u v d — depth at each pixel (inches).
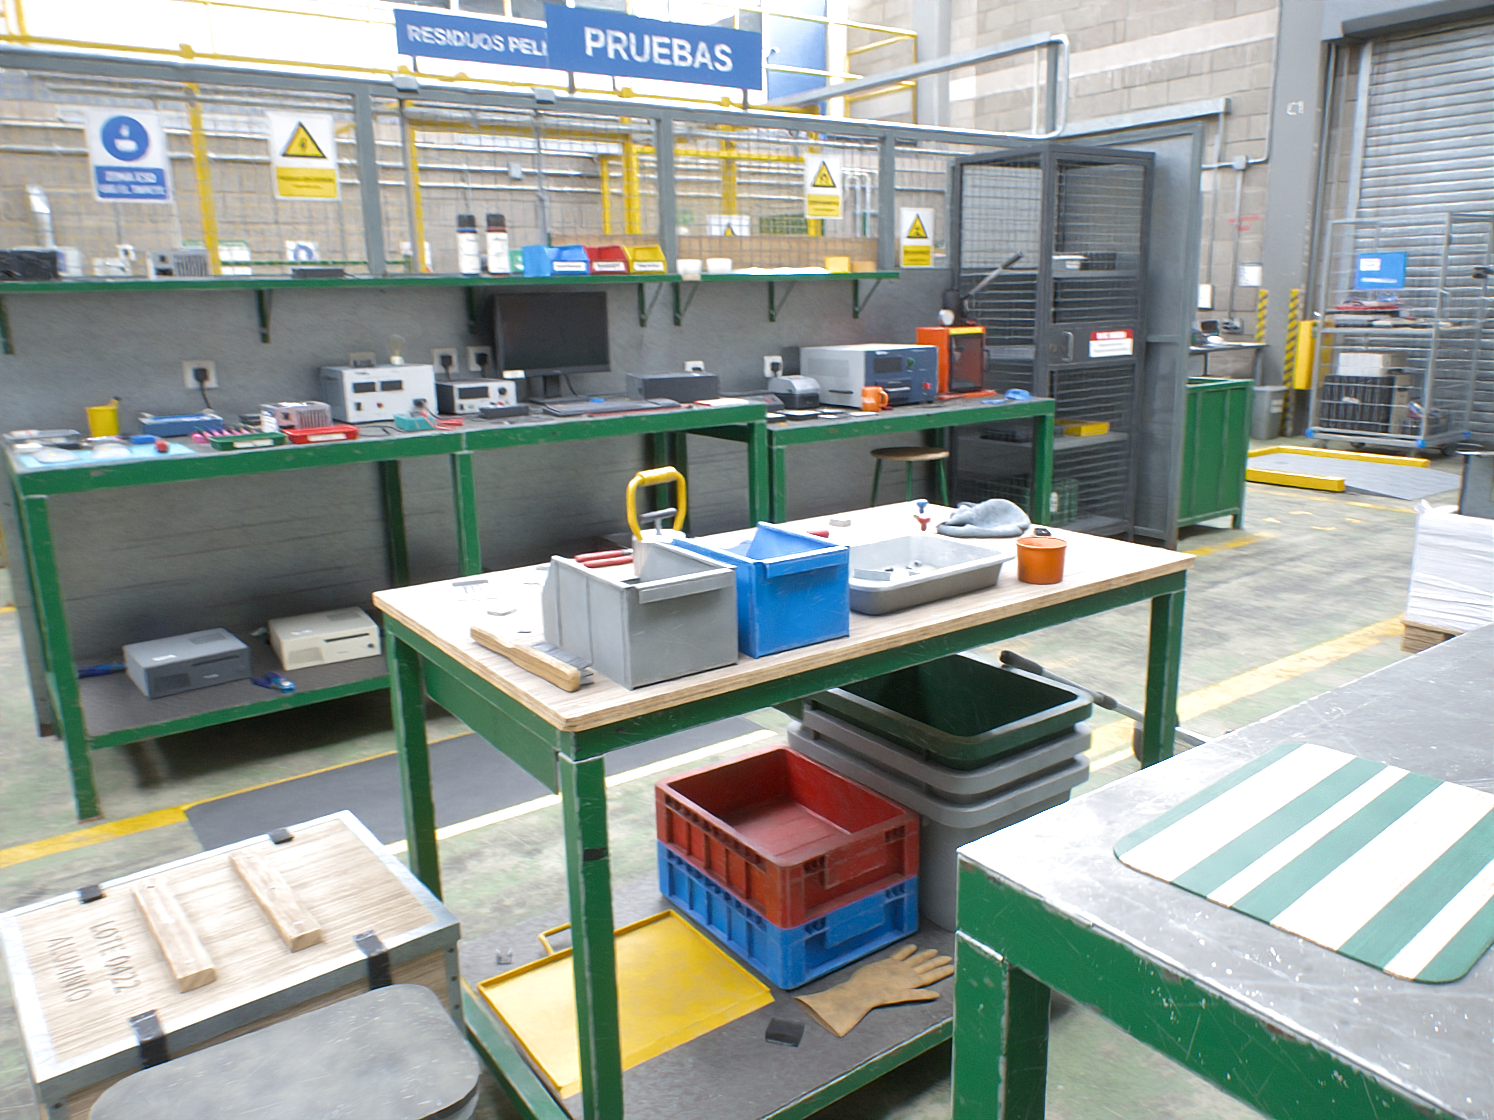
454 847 103.67
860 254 195.94
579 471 167.70
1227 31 366.74
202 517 138.32
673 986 70.66
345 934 57.25
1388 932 26.28
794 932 68.78
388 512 150.01
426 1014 47.75
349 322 144.44
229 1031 51.72
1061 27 418.56
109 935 57.61
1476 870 28.93
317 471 145.42
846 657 56.37
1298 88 343.01
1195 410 213.29
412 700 69.40
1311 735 37.97
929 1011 67.81
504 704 54.21
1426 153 321.82
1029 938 29.05
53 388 126.77
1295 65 342.67
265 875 61.62
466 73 222.16
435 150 329.56
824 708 82.41
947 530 80.06
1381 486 266.45
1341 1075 22.43
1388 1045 22.51
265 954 55.65
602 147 299.79
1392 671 43.97
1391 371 310.21
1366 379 308.55
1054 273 192.13
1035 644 158.62
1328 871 29.07
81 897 61.17
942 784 71.76
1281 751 36.56
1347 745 37.09
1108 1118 68.03
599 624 52.24
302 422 122.40
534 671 52.84
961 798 72.43
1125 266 210.76
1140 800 33.49
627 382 157.71
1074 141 214.15
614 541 163.81
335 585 149.41
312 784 117.01
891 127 191.73
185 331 133.56
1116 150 193.14
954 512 82.59
